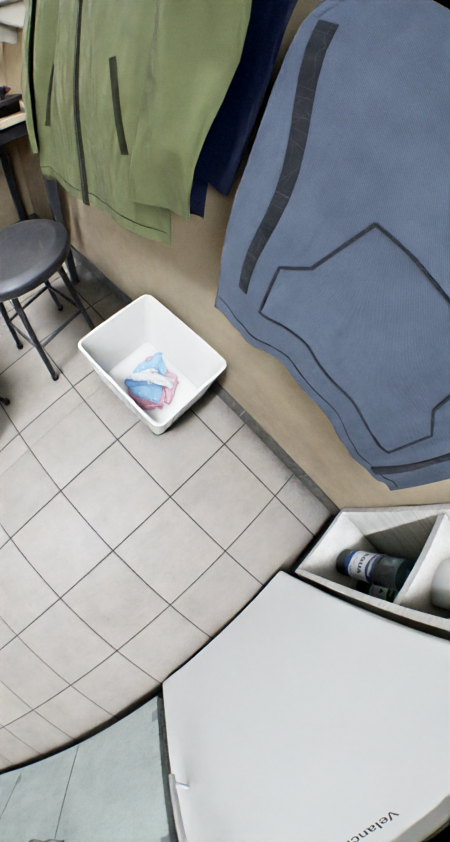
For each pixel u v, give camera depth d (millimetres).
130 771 262
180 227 503
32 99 193
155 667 653
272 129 165
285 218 240
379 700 205
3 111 252
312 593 563
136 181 262
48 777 242
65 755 357
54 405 841
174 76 117
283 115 146
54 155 315
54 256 500
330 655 357
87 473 803
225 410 946
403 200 144
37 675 555
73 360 897
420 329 217
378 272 216
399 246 179
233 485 877
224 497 861
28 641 594
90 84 151
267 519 864
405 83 56
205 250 509
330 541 759
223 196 377
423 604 366
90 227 755
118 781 230
